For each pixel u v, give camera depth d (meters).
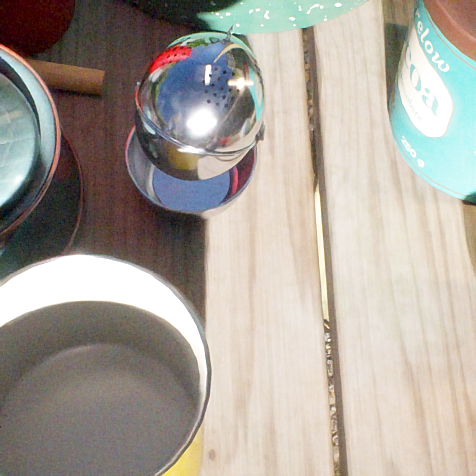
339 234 0.532
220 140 0.447
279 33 0.575
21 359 0.487
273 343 0.511
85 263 0.439
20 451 0.487
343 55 0.571
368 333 0.513
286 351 0.509
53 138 0.478
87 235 0.530
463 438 0.495
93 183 0.540
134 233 0.531
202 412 0.414
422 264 0.527
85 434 0.490
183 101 0.441
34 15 0.541
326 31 0.576
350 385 0.504
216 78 0.439
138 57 0.568
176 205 0.536
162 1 0.562
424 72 0.488
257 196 0.539
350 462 0.492
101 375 0.500
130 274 0.439
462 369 0.508
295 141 0.551
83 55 0.568
